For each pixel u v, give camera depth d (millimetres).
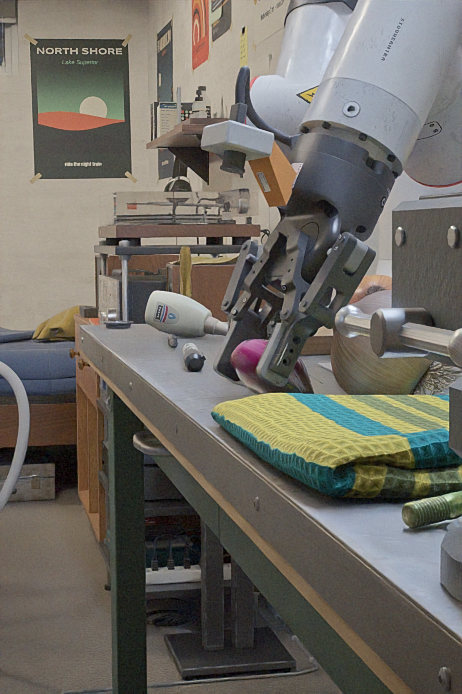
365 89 843
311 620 777
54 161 5344
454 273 355
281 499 553
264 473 593
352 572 450
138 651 1555
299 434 580
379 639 421
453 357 324
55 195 5358
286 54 1019
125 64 5370
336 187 829
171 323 1376
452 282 357
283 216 885
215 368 859
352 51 858
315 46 1005
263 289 865
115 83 5368
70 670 2805
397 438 532
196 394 891
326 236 821
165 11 4876
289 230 866
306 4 1028
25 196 5332
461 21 876
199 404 838
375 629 426
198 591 2988
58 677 2761
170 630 3084
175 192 4227
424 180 1001
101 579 3548
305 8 1027
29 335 4932
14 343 4808
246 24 3470
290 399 697
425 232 377
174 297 1377
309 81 992
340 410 664
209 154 4054
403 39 851
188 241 4489
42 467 4597
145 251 2895
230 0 3666
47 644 2985
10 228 5331
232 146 810
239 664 2749
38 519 4308
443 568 399
